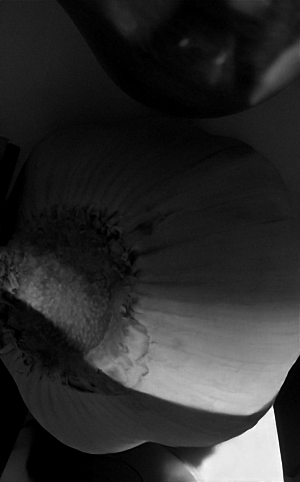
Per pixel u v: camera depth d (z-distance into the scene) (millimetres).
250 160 91
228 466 156
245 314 84
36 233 89
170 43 66
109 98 114
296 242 87
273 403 98
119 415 88
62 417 93
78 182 88
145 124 96
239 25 63
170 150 90
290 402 100
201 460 156
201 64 67
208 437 91
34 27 110
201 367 84
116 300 83
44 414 93
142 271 82
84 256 86
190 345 83
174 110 77
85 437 96
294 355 92
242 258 81
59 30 109
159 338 82
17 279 91
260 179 90
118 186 86
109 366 84
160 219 82
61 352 89
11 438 126
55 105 116
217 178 86
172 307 81
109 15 69
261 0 61
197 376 85
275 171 95
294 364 103
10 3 108
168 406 86
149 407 85
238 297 82
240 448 152
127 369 83
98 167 88
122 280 83
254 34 64
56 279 90
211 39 64
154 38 66
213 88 70
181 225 82
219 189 85
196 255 80
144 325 81
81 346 87
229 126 113
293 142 113
